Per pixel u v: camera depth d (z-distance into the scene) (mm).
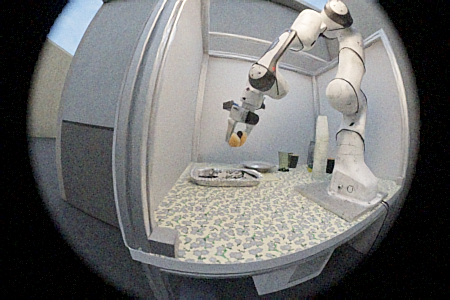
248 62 1038
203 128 962
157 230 154
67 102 859
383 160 388
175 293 372
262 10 1213
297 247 156
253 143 986
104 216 830
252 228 233
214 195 402
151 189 167
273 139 1003
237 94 1005
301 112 1047
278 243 176
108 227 786
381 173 383
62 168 784
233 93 1003
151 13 157
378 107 452
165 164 351
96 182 860
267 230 222
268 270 148
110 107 942
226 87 1002
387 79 365
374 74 457
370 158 485
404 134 255
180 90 453
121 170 135
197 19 511
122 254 557
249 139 985
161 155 317
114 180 133
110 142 920
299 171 764
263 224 246
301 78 1078
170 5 160
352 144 305
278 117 1022
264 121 1008
